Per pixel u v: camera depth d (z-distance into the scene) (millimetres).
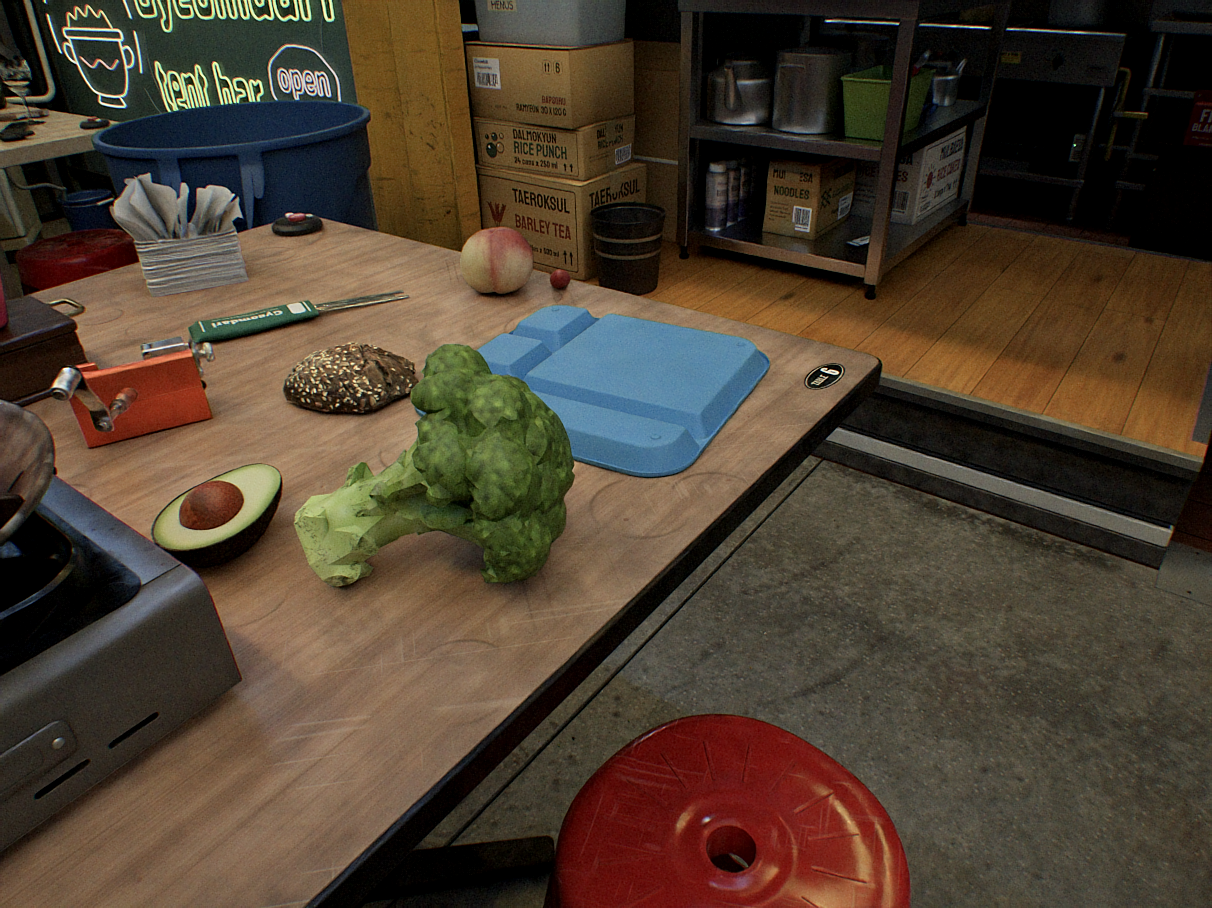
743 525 1834
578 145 2270
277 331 895
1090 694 1401
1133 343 2000
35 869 368
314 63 2609
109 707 384
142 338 888
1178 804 1215
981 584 1649
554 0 2127
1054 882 1120
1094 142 3556
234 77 2901
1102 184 4046
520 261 936
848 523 1832
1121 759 1287
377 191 2663
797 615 1586
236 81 2904
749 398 741
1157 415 1696
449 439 466
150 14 3053
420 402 476
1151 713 1362
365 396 720
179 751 424
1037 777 1264
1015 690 1414
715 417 698
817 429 698
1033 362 1919
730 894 660
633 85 2381
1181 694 1394
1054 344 2002
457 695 454
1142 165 3748
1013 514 1820
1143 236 2651
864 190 2583
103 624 380
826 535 1797
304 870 367
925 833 1190
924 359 1943
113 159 1751
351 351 741
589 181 2312
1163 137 3811
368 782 407
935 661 1476
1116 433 1638
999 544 1757
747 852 715
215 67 2945
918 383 1836
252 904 354
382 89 2482
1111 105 3828
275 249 1144
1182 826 1184
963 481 1862
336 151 1846
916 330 2087
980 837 1181
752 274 2458
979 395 1785
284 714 444
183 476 650
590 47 2192
